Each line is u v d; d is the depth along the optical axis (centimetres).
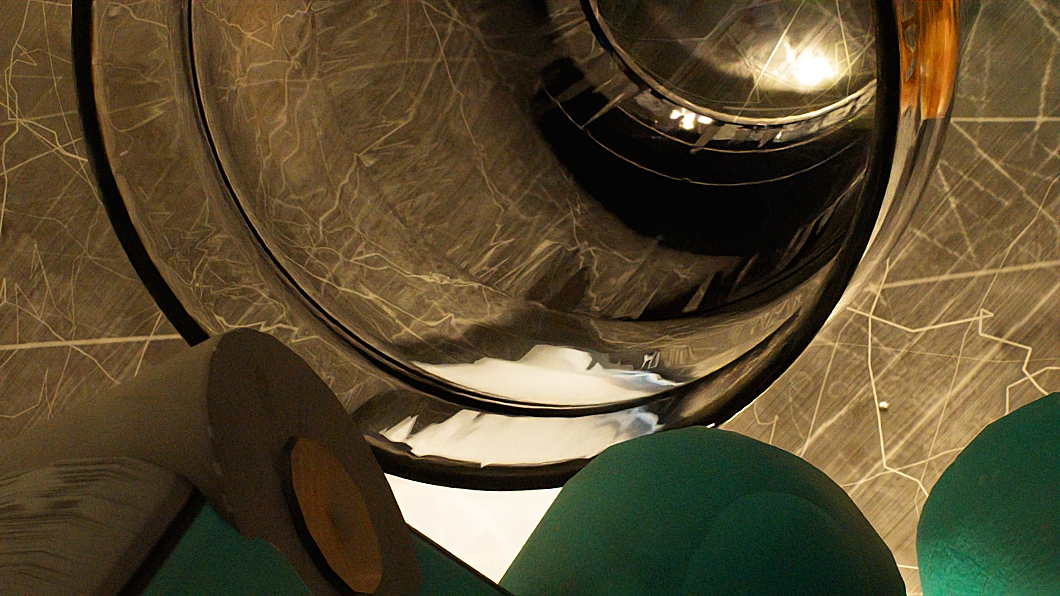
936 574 19.7
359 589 12.7
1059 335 39.6
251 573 11.7
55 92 43.7
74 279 44.4
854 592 15.4
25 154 44.2
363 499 13.4
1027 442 19.4
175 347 44.1
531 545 16.1
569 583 15.5
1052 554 18.7
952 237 39.8
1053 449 19.2
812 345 40.8
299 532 12.5
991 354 40.0
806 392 41.0
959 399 40.3
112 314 44.4
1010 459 19.4
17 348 45.1
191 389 12.3
